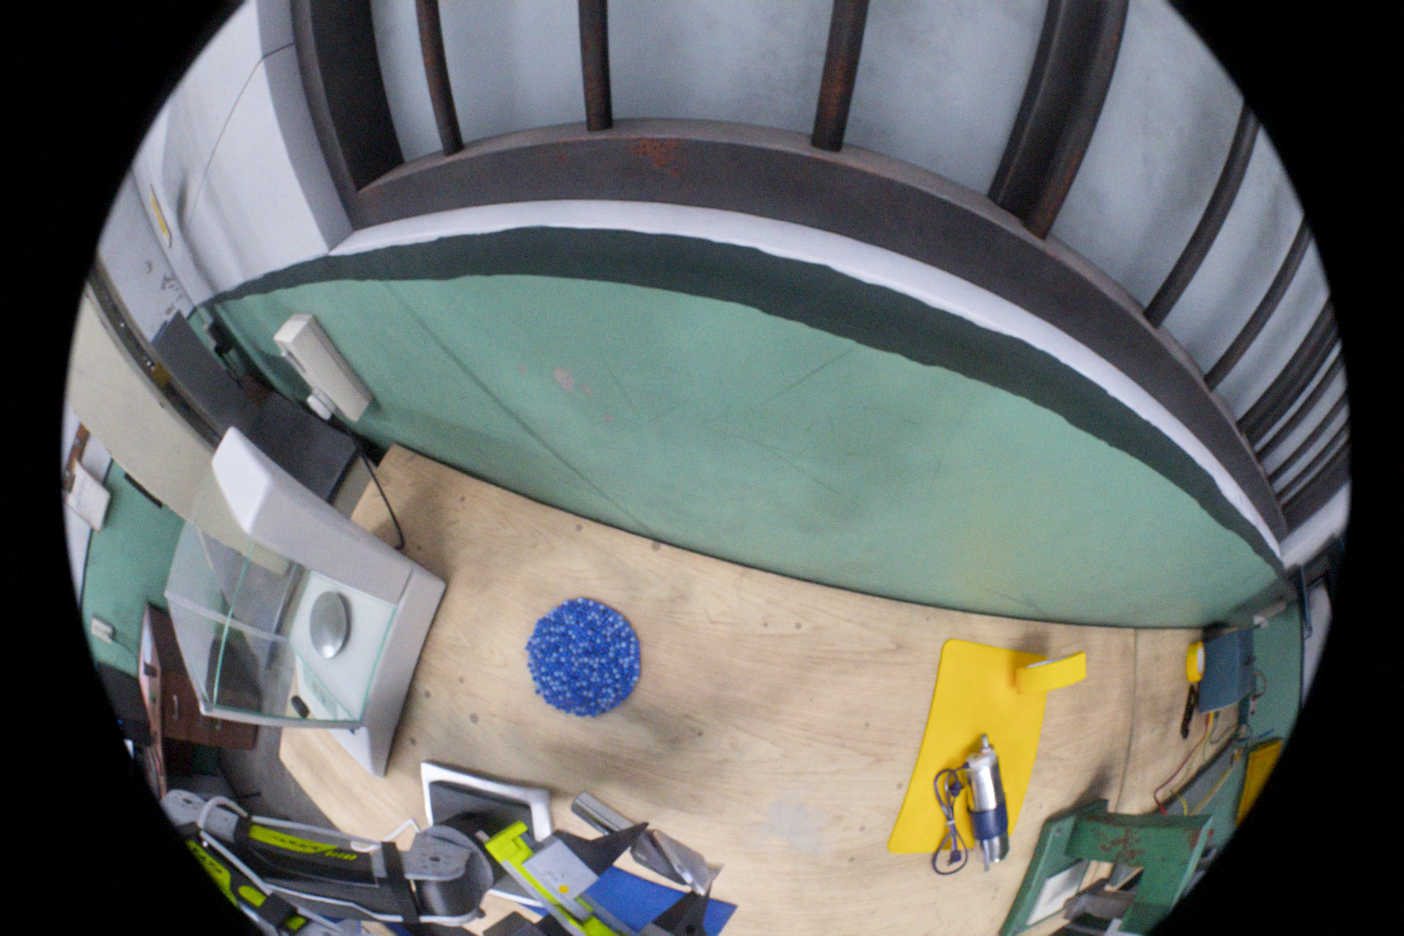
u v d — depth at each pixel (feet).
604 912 0.358
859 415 0.625
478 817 0.764
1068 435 0.468
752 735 1.139
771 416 0.699
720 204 0.472
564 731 1.103
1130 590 0.834
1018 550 0.839
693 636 1.338
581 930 0.273
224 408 1.504
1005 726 1.051
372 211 0.536
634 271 0.504
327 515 0.711
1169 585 0.696
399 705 0.979
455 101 0.447
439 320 0.703
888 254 0.448
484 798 0.837
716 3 0.286
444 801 0.780
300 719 0.474
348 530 0.791
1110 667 1.091
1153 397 0.378
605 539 1.525
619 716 1.157
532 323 0.650
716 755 1.095
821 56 0.337
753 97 0.431
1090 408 0.403
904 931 0.522
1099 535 0.647
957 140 0.373
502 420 1.041
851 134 0.441
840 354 0.531
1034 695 1.105
